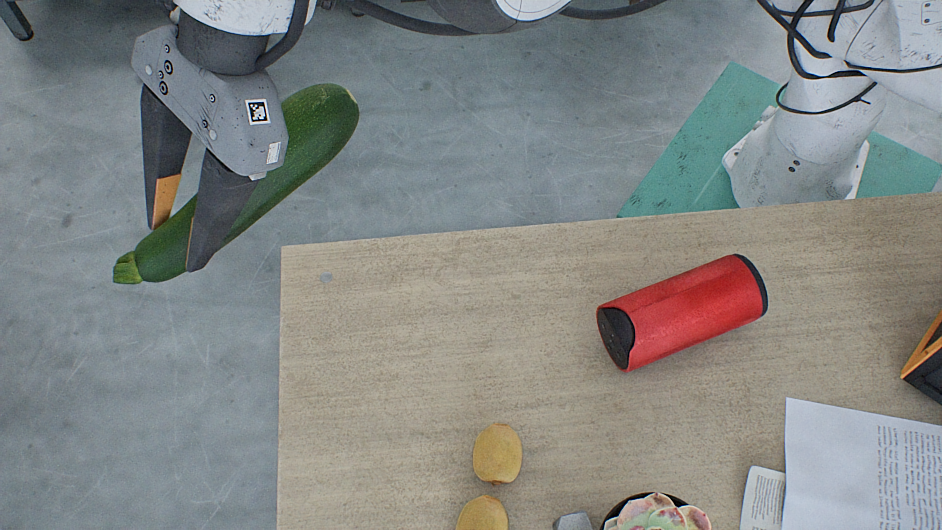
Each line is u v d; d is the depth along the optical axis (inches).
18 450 63.48
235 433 63.98
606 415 33.93
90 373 66.33
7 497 61.85
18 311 68.90
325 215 72.98
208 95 18.57
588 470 32.90
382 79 80.00
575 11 23.57
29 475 62.59
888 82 34.53
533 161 75.46
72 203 73.74
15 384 65.95
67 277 70.33
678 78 79.79
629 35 82.35
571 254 37.39
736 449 33.24
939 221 38.05
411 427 33.75
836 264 37.06
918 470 32.77
